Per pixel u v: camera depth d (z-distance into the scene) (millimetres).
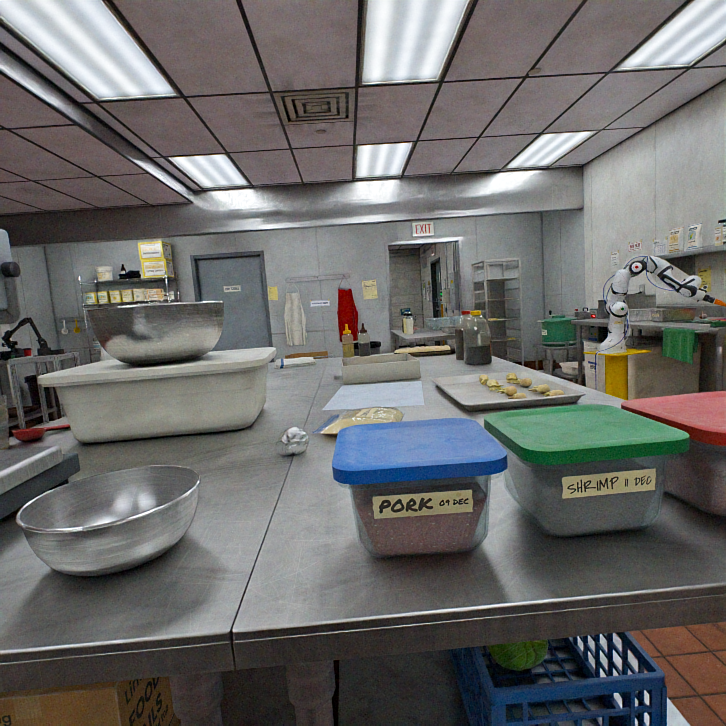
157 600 501
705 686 1425
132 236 5857
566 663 1230
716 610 462
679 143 4279
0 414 5184
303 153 4742
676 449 521
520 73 3373
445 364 2189
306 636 448
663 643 1609
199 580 534
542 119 4296
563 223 6631
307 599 484
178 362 1272
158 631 451
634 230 5036
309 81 3261
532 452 523
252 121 3869
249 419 1214
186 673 447
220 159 4772
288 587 508
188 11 2424
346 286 7318
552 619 456
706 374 4170
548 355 7478
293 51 2870
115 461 1023
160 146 4272
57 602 511
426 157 5174
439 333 4458
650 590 459
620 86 3711
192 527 671
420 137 4536
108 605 499
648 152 4713
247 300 7389
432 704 1135
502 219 7297
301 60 2980
